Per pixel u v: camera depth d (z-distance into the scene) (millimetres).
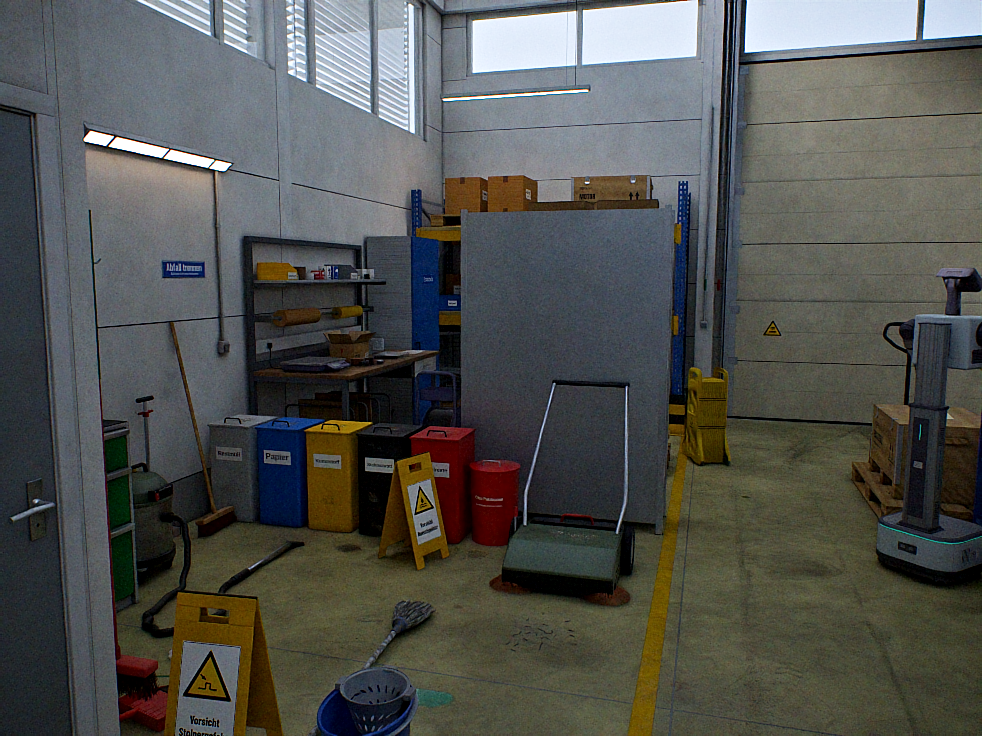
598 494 4748
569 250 4625
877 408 5486
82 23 3934
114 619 2268
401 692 2457
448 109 9109
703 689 2925
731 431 7780
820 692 2906
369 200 7320
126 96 4245
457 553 4350
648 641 3306
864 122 7847
